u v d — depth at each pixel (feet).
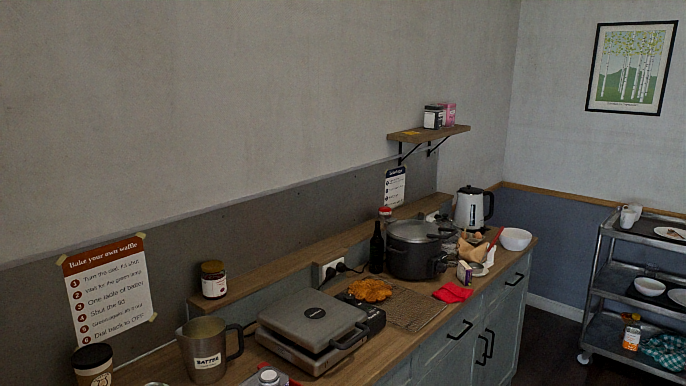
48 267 3.757
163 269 4.564
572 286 10.558
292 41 5.280
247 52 4.841
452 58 8.152
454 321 5.768
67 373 4.040
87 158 3.836
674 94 8.587
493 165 10.524
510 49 9.997
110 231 4.101
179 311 4.802
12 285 3.584
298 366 4.339
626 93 9.043
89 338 4.125
